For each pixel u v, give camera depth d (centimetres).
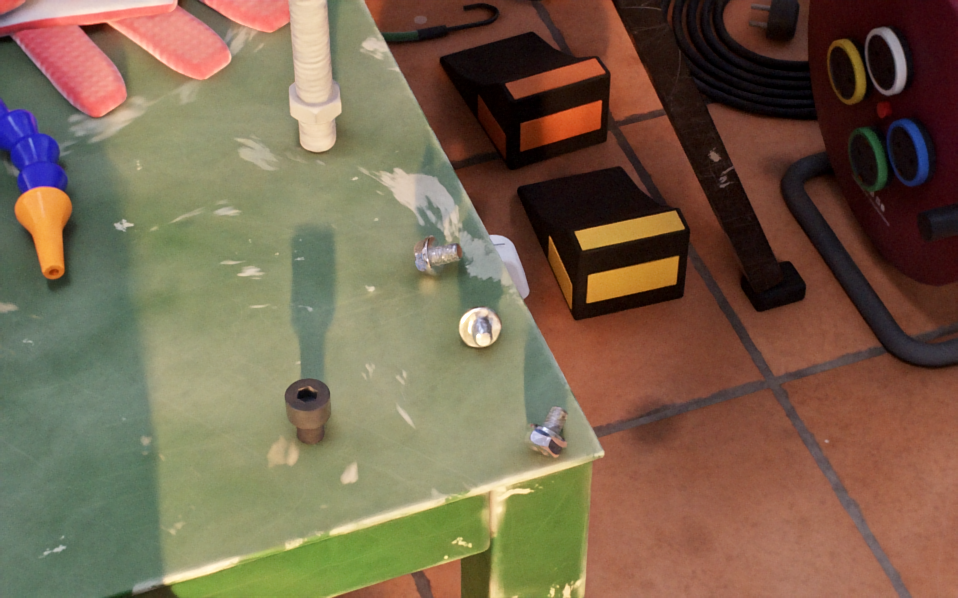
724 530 145.9
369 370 62.6
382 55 72.6
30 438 60.8
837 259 161.8
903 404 153.8
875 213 157.9
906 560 144.1
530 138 169.1
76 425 61.1
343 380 62.3
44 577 57.4
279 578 59.4
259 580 59.1
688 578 143.1
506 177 170.7
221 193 67.9
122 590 57.1
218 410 61.5
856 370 156.1
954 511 147.0
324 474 59.9
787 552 144.6
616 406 153.7
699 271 163.5
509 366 62.7
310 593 60.4
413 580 143.1
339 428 61.0
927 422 152.6
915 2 143.5
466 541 61.4
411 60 180.8
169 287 65.0
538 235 164.8
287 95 71.2
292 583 59.8
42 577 57.4
